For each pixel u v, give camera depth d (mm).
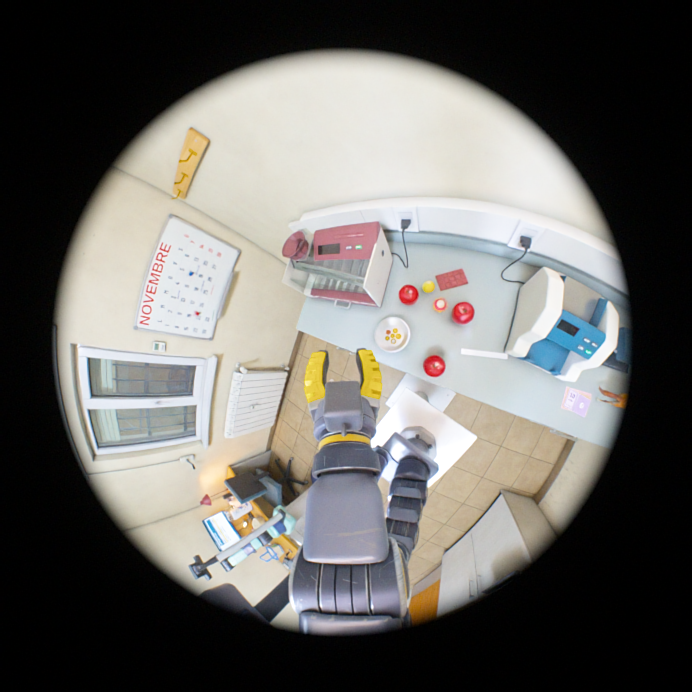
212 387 1216
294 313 1827
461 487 949
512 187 195
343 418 81
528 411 330
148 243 538
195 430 1193
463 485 946
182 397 1026
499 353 411
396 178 350
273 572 765
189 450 1065
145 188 366
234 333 1287
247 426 1530
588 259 146
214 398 1251
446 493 998
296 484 1805
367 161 321
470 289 480
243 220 814
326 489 67
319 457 84
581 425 197
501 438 884
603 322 125
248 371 1469
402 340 581
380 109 162
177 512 863
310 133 255
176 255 715
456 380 474
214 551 716
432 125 162
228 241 986
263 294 1418
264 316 1503
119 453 504
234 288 1167
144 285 597
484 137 131
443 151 213
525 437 774
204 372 1185
